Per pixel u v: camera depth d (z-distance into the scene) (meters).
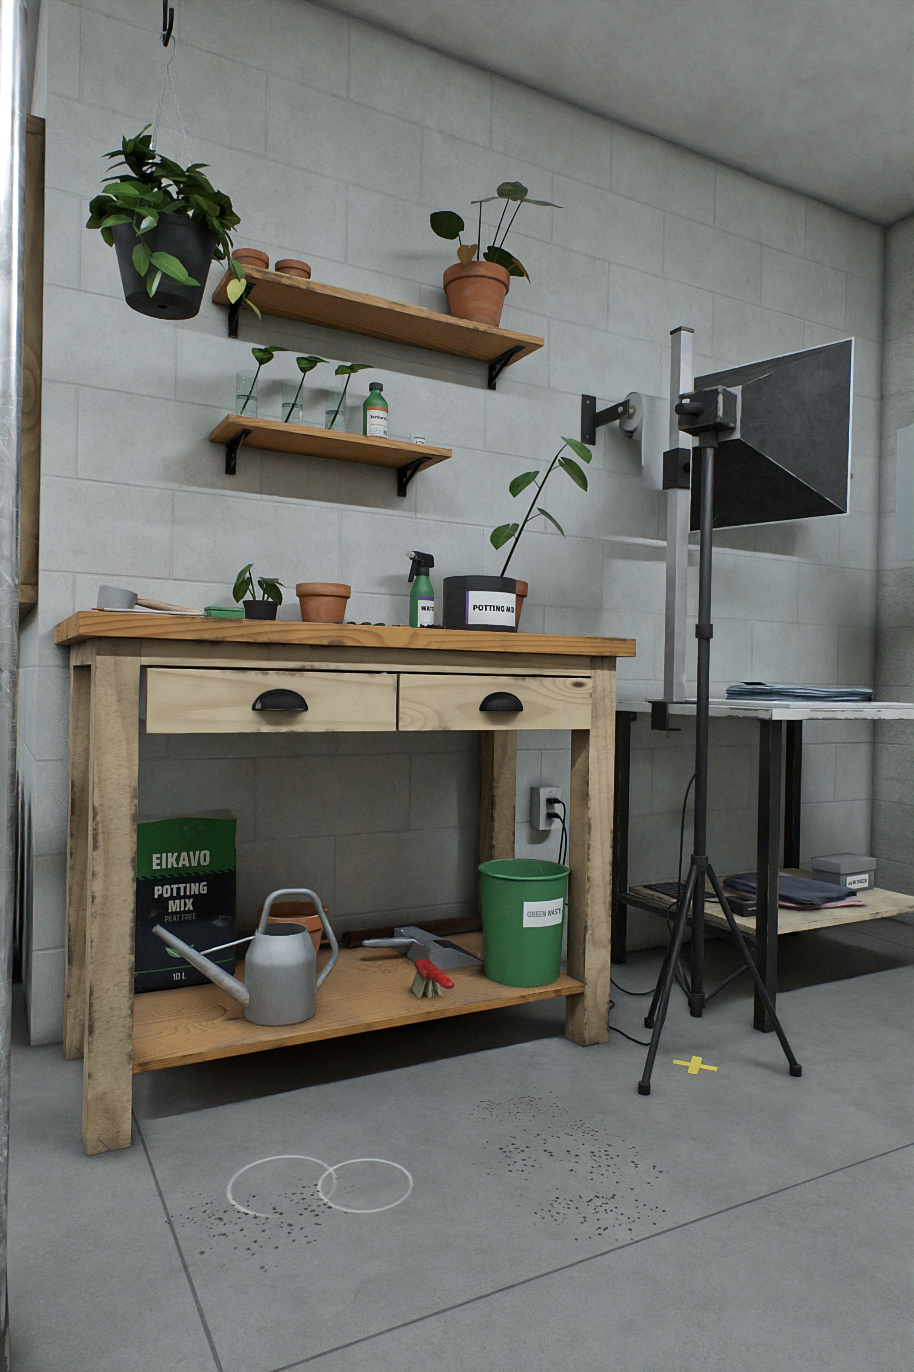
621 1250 1.256
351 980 1.942
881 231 3.153
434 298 2.325
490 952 1.961
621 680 2.634
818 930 2.936
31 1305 1.126
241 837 2.105
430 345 2.287
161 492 2.008
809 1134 1.593
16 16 0.869
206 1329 1.089
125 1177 1.414
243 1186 1.395
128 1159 1.466
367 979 1.951
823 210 3.012
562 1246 1.262
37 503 1.935
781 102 2.500
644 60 2.342
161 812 2.018
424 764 2.331
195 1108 1.643
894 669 3.101
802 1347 1.080
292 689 1.609
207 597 2.060
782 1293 1.175
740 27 2.220
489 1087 1.751
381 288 2.254
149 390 1.993
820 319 3.013
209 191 1.571
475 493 2.392
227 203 1.569
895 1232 1.312
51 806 1.910
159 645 1.516
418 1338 1.081
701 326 2.762
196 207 1.529
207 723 1.538
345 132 2.203
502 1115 1.639
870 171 2.824
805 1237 1.295
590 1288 1.176
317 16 2.165
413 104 2.289
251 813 2.116
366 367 2.121
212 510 2.062
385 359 2.262
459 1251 1.247
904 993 2.344
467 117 2.364
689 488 2.351
